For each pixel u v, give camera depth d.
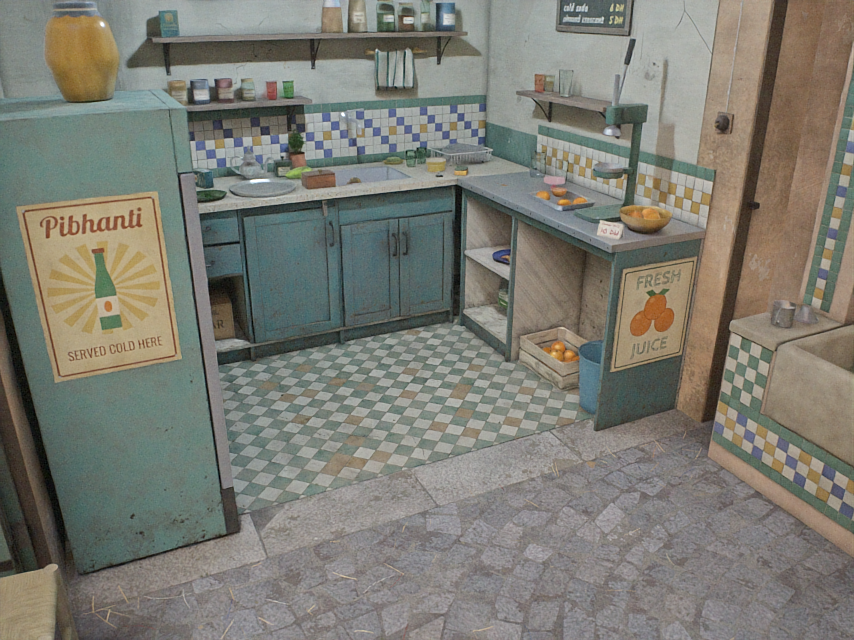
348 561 2.426
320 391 3.492
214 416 2.325
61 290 1.976
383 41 3.995
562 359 3.624
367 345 3.962
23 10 3.214
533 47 3.873
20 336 1.975
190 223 2.067
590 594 2.289
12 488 1.963
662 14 3.005
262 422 3.231
